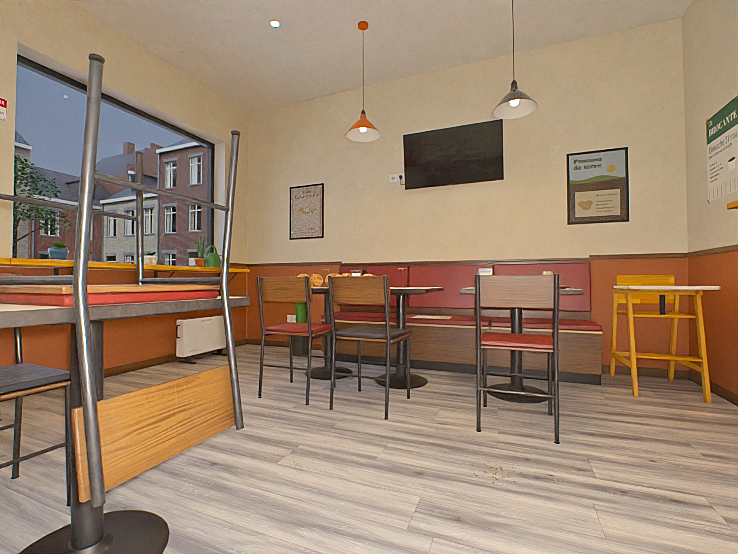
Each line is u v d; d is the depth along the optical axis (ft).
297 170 14.070
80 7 9.100
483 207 11.368
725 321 7.696
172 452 2.664
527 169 10.888
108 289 2.412
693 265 9.060
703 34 8.401
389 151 12.610
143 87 10.715
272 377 9.698
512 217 11.034
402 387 8.611
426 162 11.789
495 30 10.059
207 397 3.036
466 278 11.140
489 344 6.337
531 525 3.764
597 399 7.800
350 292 7.183
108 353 9.732
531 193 10.837
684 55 9.353
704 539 3.513
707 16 8.207
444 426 6.390
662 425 6.354
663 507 4.033
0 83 7.641
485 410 7.178
